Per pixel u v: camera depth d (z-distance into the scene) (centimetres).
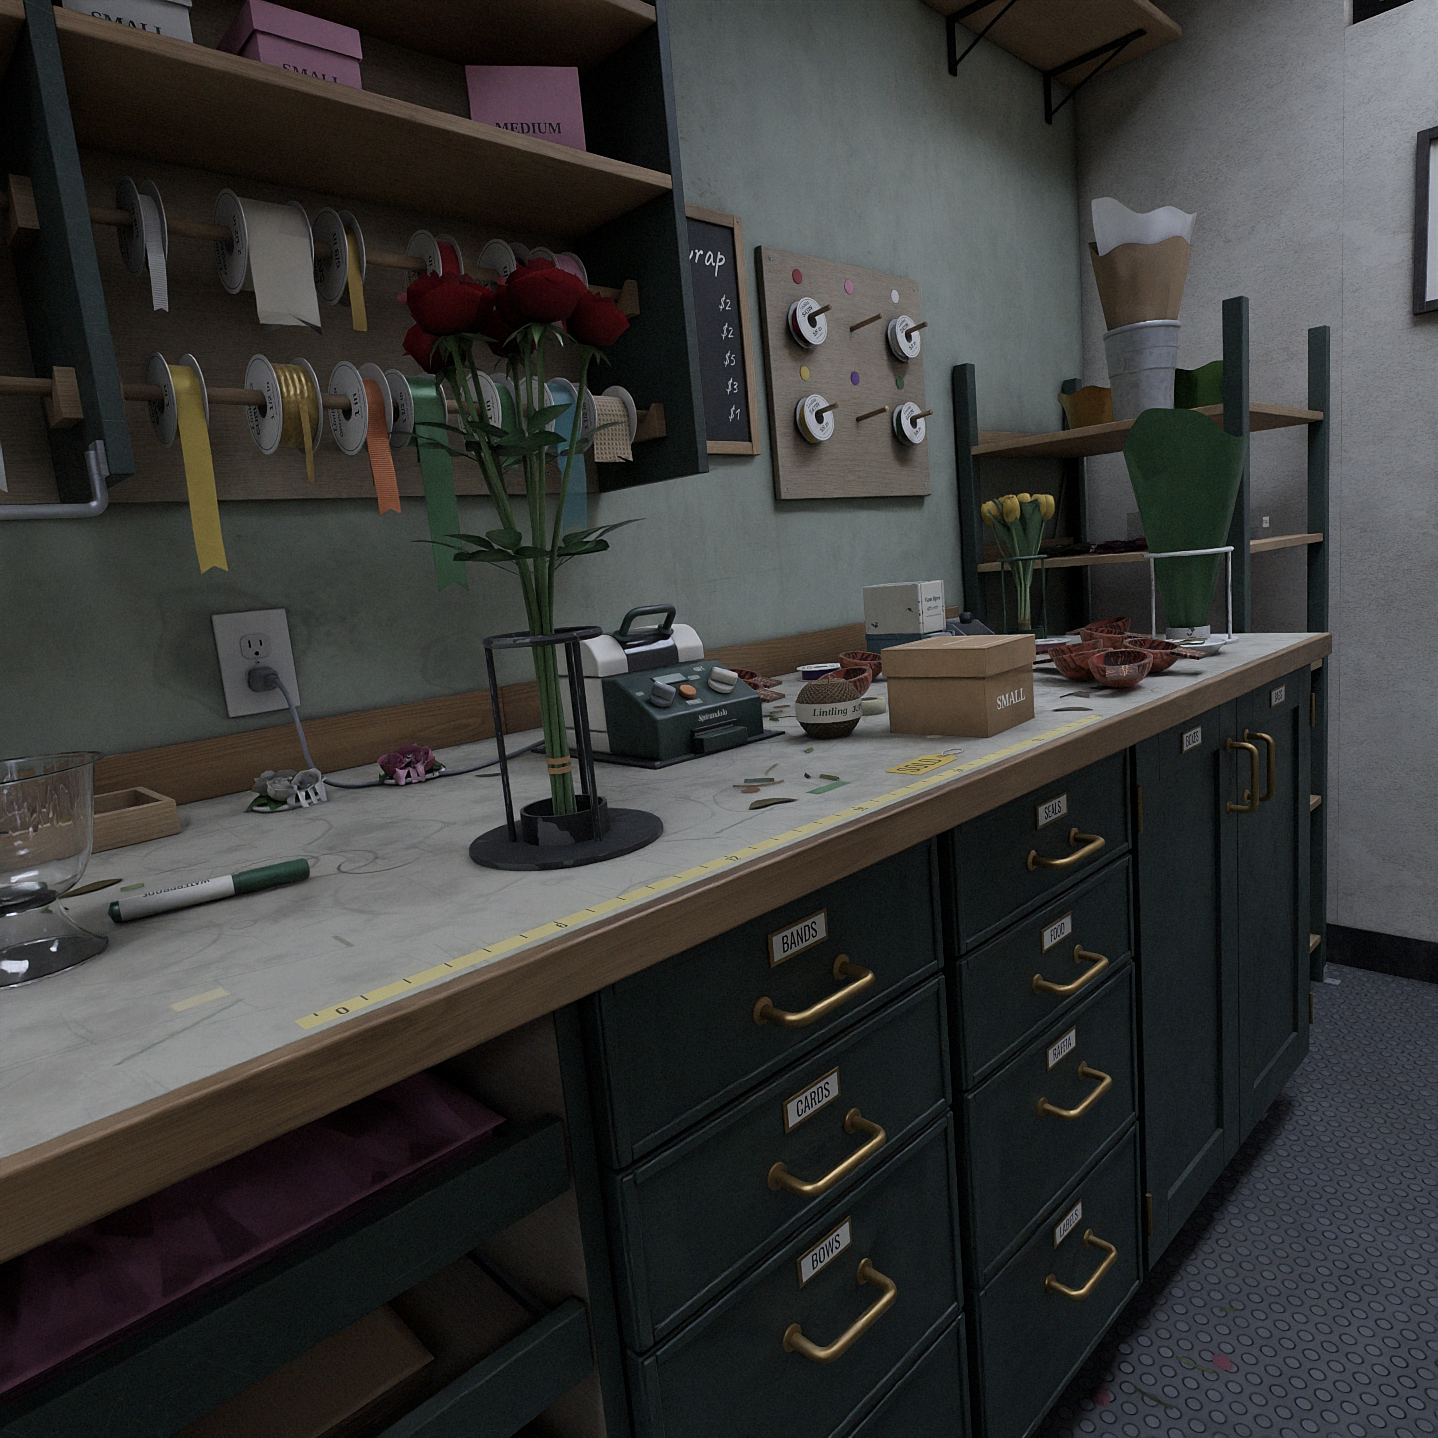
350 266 104.9
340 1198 58.6
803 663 182.7
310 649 119.7
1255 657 145.9
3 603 98.0
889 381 195.5
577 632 74.0
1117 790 116.8
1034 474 241.5
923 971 88.9
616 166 118.9
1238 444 157.3
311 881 74.9
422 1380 64.2
